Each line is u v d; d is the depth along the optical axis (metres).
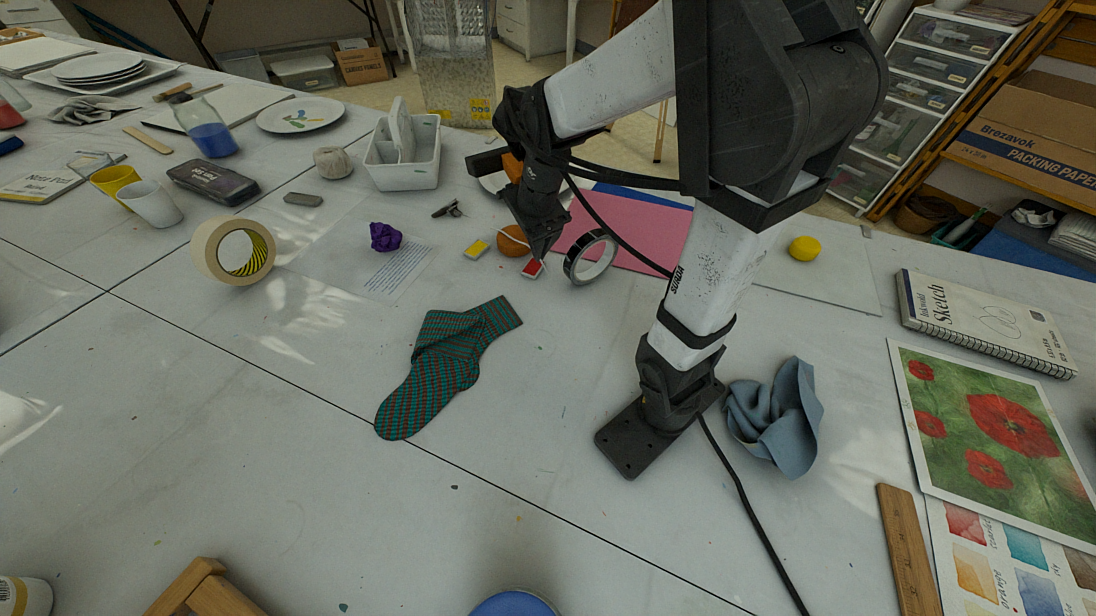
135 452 0.448
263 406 0.488
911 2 1.687
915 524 0.411
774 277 0.660
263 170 0.851
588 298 0.622
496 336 0.564
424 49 2.340
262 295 0.610
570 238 0.716
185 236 0.699
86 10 2.372
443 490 0.428
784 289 0.641
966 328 0.576
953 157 1.630
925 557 0.391
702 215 0.266
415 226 0.734
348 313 0.590
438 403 0.491
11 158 0.860
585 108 0.327
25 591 0.340
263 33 2.909
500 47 3.699
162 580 0.369
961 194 1.863
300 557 0.384
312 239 0.703
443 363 0.515
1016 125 1.447
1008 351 0.552
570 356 0.548
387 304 0.604
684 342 0.342
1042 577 0.387
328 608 0.359
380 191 0.808
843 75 0.187
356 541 0.394
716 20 0.186
